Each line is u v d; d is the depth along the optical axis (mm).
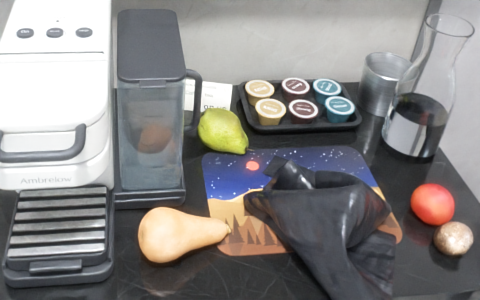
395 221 758
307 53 1015
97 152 575
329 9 967
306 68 1034
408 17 998
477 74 1095
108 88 624
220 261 689
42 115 531
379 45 1025
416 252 717
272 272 680
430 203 737
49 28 667
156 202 745
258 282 667
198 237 674
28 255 630
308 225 662
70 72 594
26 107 539
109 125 629
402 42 1028
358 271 623
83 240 674
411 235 741
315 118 940
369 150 882
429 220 741
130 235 715
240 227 734
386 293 658
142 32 733
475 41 1048
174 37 727
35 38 646
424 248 724
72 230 685
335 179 713
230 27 963
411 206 764
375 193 702
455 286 677
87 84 577
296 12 963
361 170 840
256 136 896
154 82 639
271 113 896
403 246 724
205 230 682
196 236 672
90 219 702
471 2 996
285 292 657
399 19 998
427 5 988
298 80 982
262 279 670
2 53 615
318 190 674
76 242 671
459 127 1172
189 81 933
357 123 905
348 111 913
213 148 842
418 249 722
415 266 699
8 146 539
